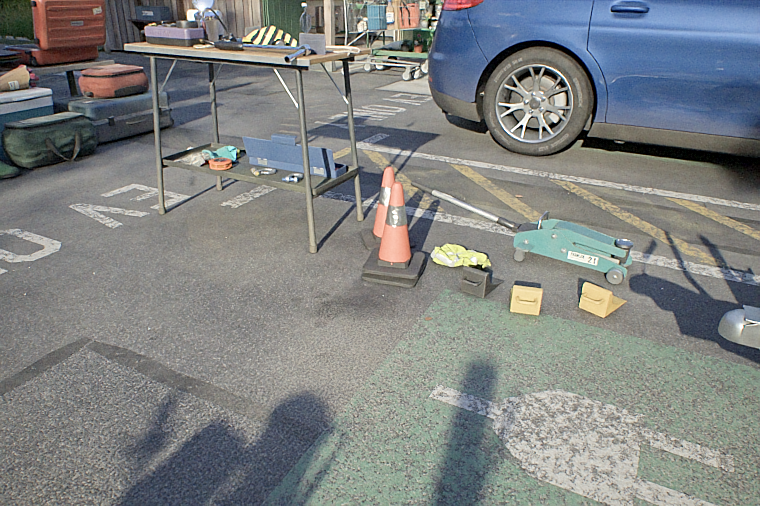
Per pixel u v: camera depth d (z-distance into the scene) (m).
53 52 3.904
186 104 5.043
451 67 3.690
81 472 1.236
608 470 1.265
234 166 2.534
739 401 1.487
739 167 3.507
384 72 7.158
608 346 1.709
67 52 3.995
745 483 1.237
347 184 3.073
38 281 2.021
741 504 1.186
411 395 1.489
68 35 3.857
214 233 2.438
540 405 1.460
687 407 1.463
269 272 2.115
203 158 2.530
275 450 1.306
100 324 1.774
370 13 6.403
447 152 3.708
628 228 2.569
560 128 3.499
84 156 3.485
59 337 1.705
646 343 1.727
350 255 2.261
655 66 3.112
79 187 2.956
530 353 1.670
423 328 1.783
